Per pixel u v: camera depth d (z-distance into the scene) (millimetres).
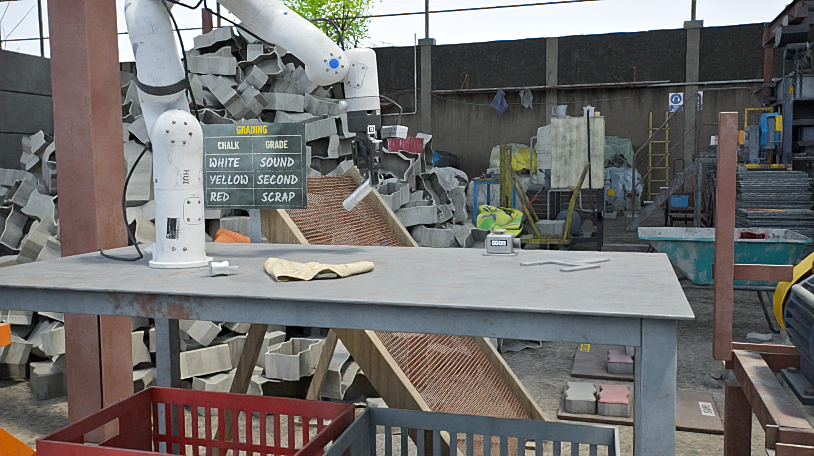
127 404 1689
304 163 1806
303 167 1808
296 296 1098
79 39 2458
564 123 7983
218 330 3012
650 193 16037
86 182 2499
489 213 4860
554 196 8080
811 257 1820
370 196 2660
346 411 1580
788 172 6954
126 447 1693
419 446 1582
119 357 2624
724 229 1784
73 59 2472
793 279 1787
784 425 1369
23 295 1268
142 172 3368
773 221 6568
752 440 2594
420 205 4120
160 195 1421
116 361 2609
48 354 3049
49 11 2483
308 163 4169
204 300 1164
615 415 2781
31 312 3451
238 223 3540
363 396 3049
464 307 1019
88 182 2497
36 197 3962
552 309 984
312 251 1675
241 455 2493
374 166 1547
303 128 1799
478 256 1554
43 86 5837
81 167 2500
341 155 4531
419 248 1713
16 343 3282
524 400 2557
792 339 1673
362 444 1562
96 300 1225
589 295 1083
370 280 1243
